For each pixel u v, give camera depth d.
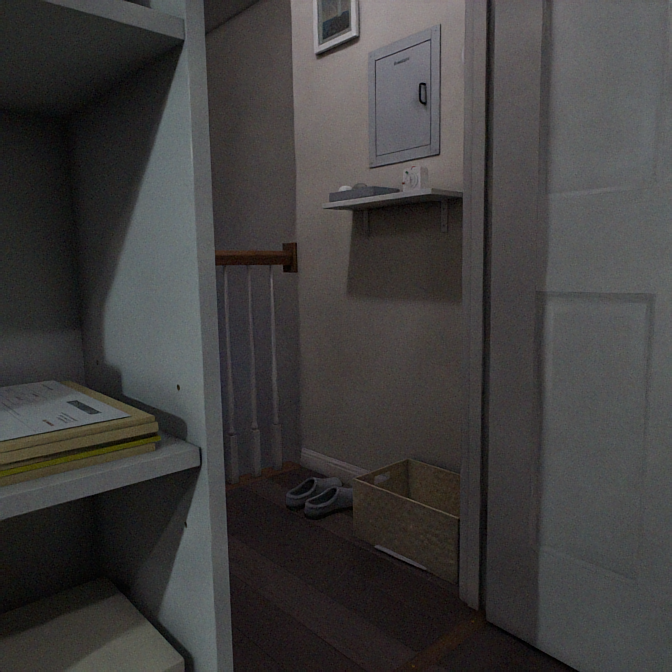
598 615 1.169
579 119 1.104
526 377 1.245
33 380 0.644
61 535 0.679
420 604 1.484
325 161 2.241
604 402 1.119
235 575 1.642
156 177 0.490
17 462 0.402
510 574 1.326
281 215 3.316
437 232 1.870
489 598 1.380
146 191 0.507
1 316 0.618
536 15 1.149
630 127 1.034
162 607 0.573
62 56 0.459
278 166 3.292
